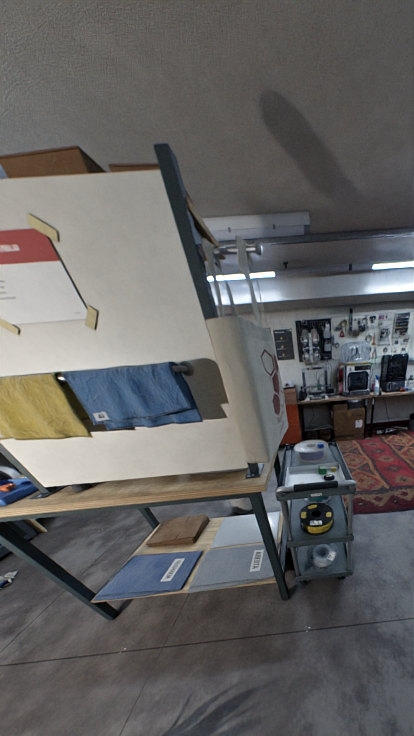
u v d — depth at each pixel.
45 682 0.935
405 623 1.037
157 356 0.532
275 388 0.559
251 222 1.519
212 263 0.438
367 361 2.861
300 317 2.990
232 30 0.679
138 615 1.169
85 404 0.517
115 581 1.120
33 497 0.703
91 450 0.654
